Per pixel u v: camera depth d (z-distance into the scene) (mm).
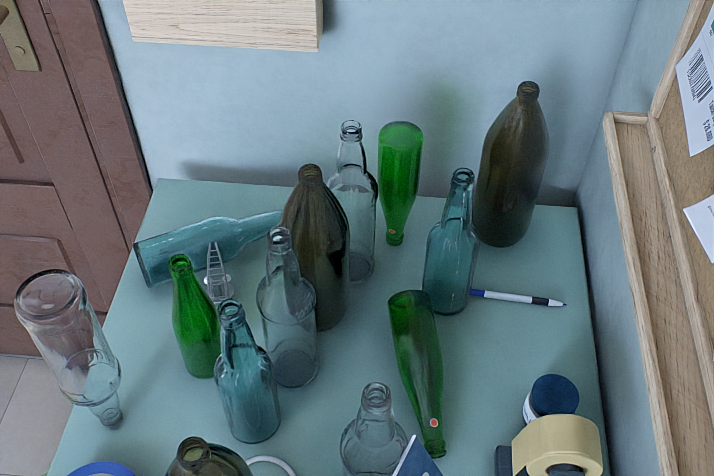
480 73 1115
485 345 1053
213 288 1117
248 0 989
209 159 1308
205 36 1039
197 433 969
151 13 1020
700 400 653
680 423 639
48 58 1175
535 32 1053
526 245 1169
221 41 1044
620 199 793
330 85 1160
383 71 1130
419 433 968
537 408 927
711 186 694
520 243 1171
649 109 873
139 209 1403
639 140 866
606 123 874
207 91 1193
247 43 1042
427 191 1314
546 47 1070
